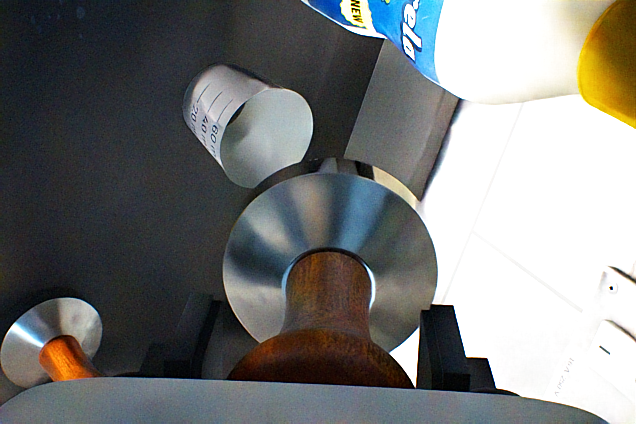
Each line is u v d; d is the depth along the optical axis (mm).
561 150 565
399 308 296
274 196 290
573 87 452
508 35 462
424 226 292
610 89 424
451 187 624
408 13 502
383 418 163
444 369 211
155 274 632
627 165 534
